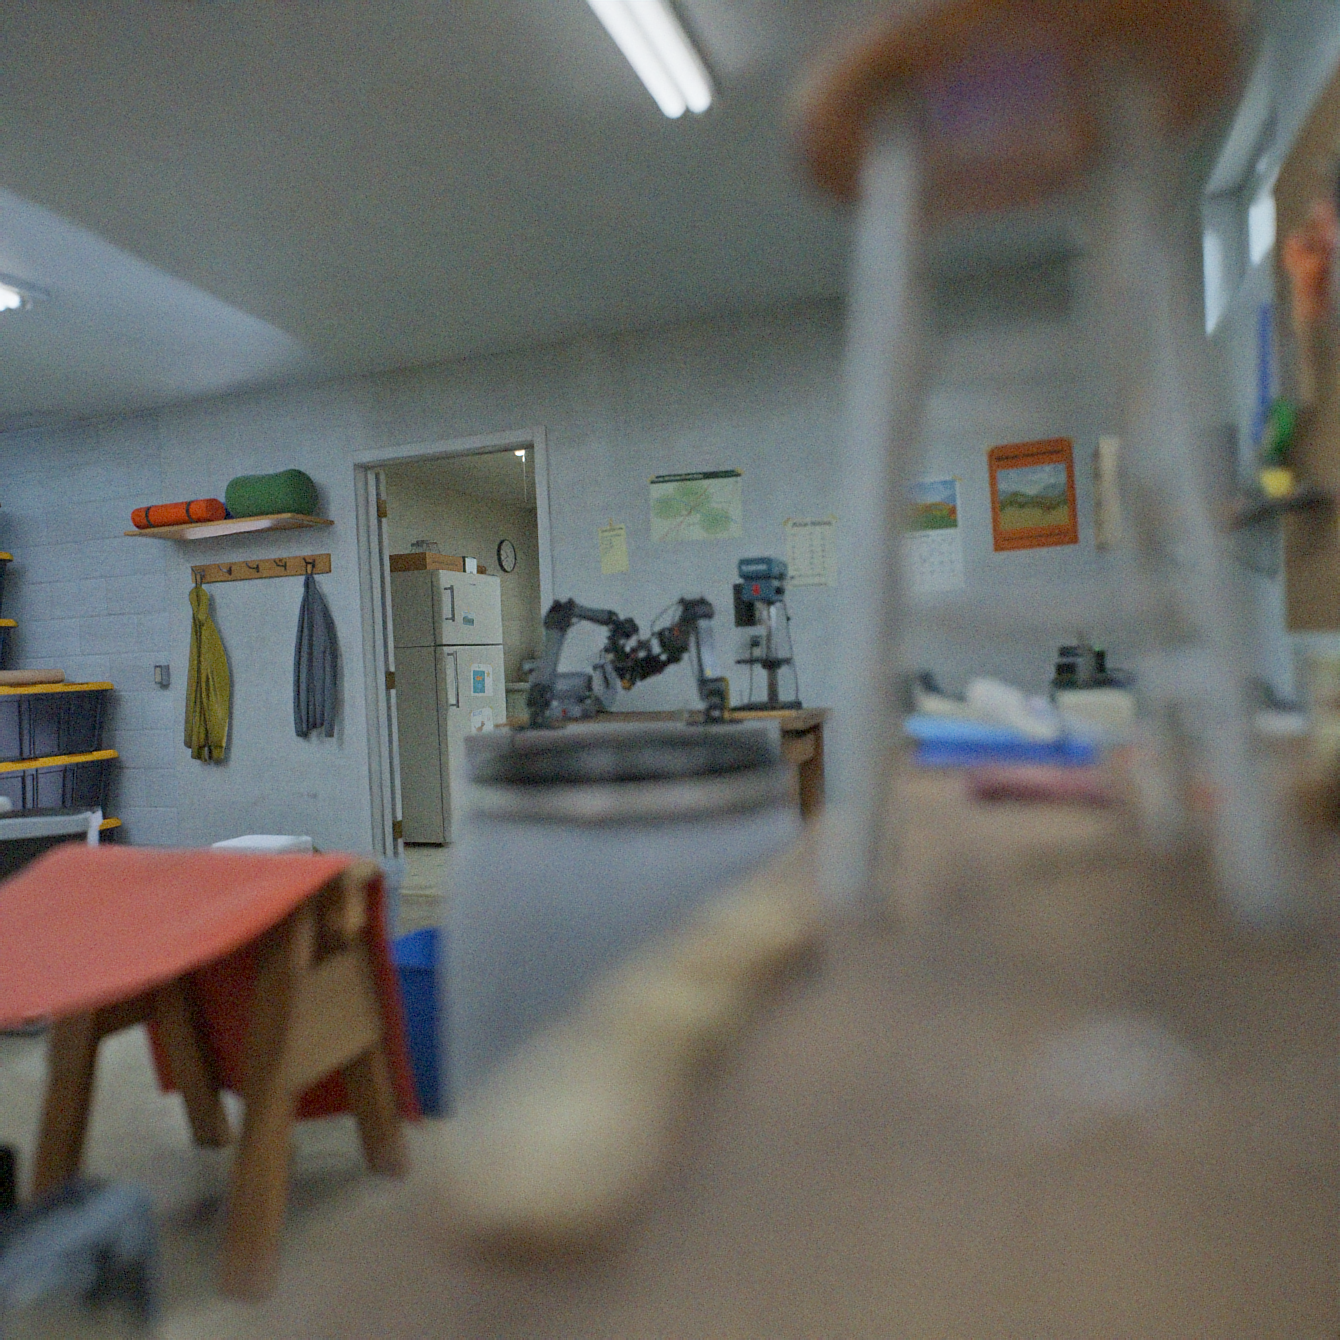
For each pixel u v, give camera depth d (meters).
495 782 1.166
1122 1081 0.403
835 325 3.870
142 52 2.171
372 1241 0.314
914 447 0.868
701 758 1.143
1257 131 2.432
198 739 4.892
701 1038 0.432
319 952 1.968
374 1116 2.047
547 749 1.465
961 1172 0.340
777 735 3.253
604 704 3.825
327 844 4.761
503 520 7.978
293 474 4.503
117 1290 1.460
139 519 4.719
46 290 3.460
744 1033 0.472
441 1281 0.292
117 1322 1.384
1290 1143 0.349
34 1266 1.273
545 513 4.304
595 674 3.826
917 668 3.805
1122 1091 0.394
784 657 3.979
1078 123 0.748
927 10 0.627
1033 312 3.627
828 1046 0.452
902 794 1.202
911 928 0.634
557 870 1.100
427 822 5.804
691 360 4.072
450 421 4.462
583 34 2.176
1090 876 0.750
